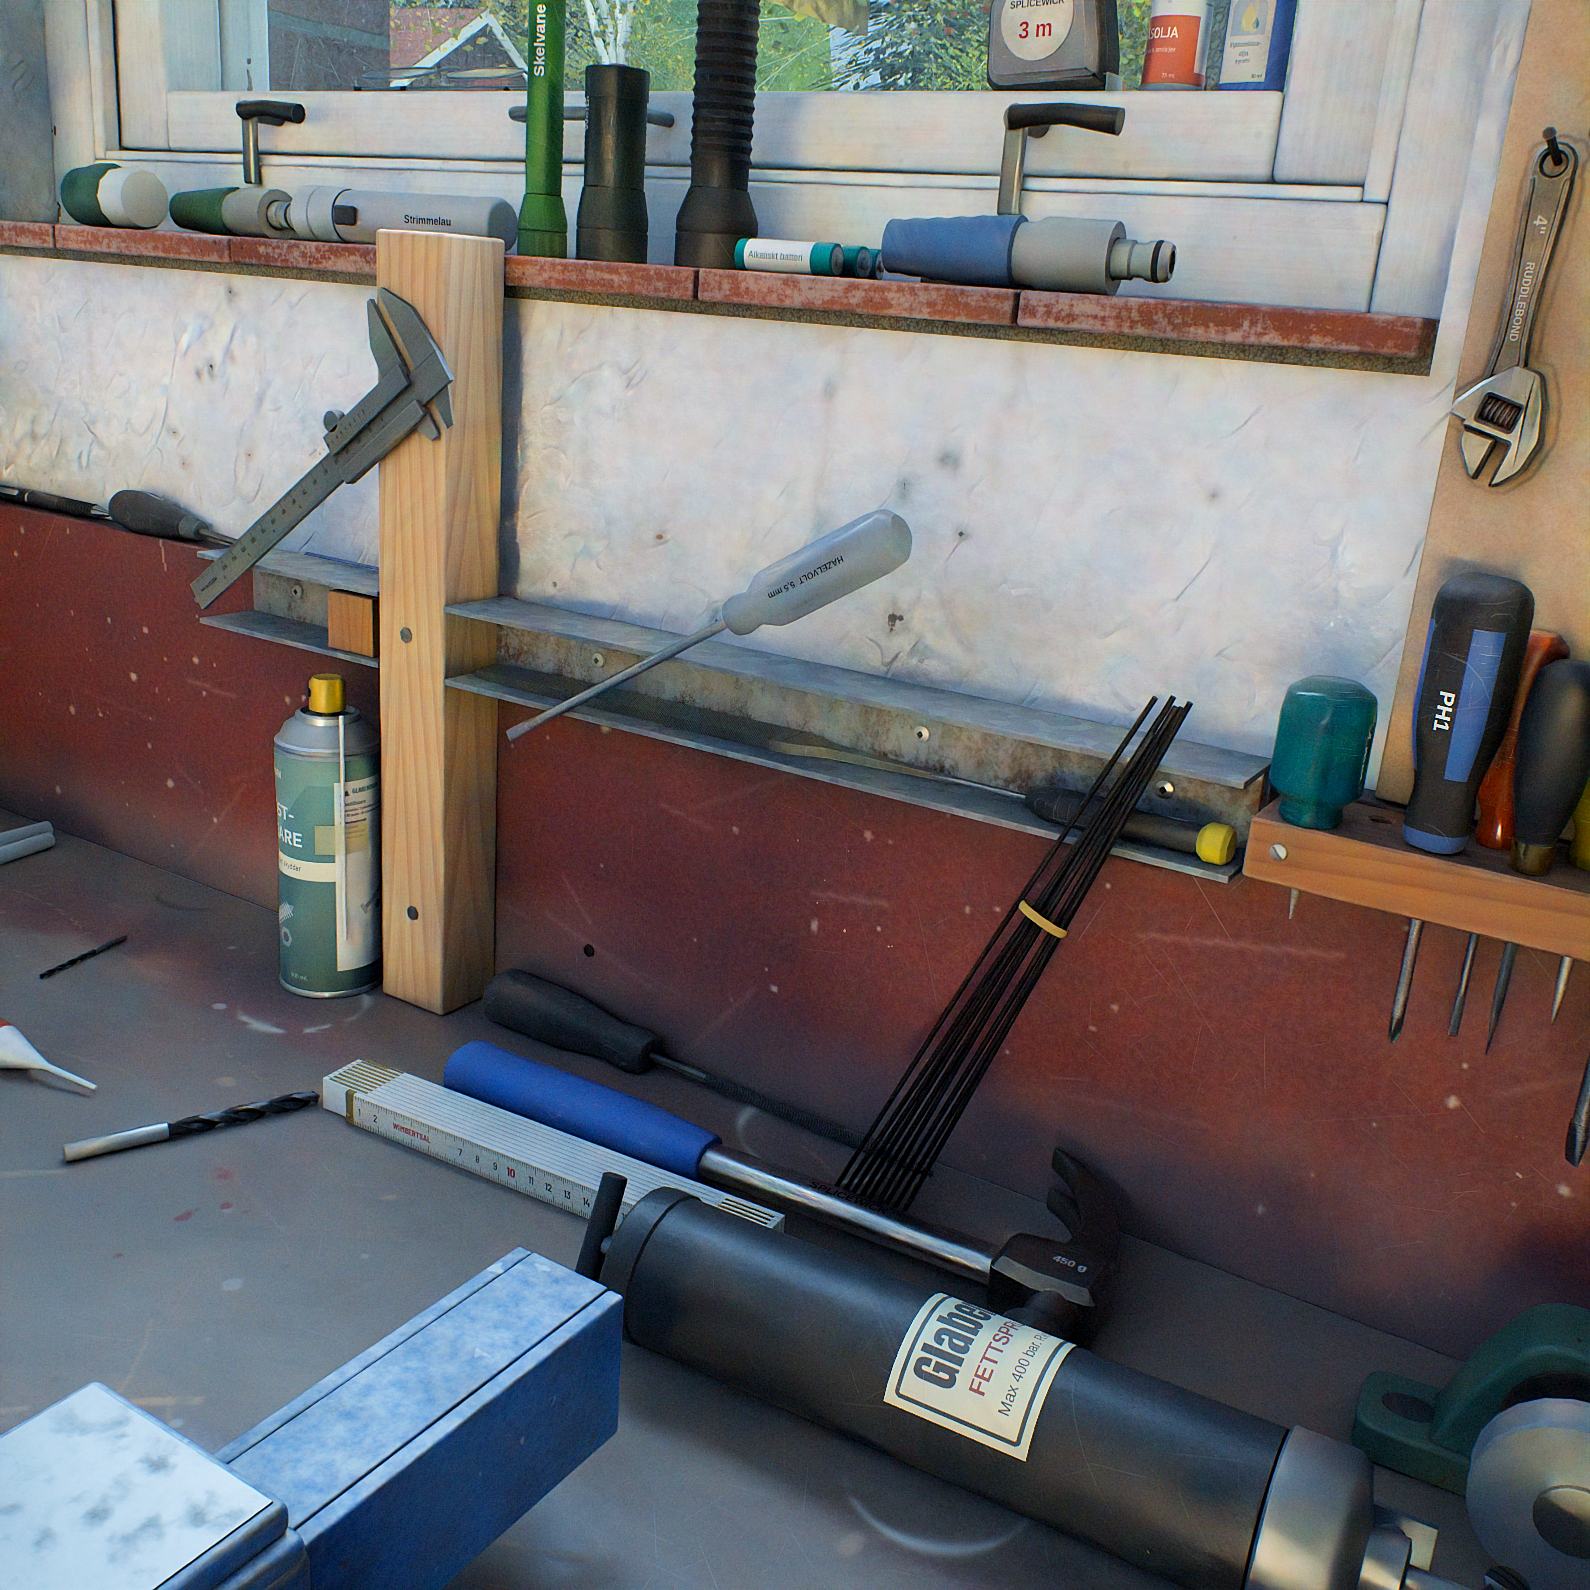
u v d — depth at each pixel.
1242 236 0.669
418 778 0.801
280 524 0.809
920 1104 0.667
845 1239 0.664
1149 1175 0.674
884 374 0.680
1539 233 0.511
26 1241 0.621
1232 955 0.631
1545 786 0.507
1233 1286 0.652
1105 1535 0.483
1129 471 0.632
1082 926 0.664
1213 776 0.575
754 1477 0.527
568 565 0.799
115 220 0.917
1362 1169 0.622
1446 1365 0.612
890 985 0.724
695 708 0.734
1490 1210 0.598
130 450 0.966
